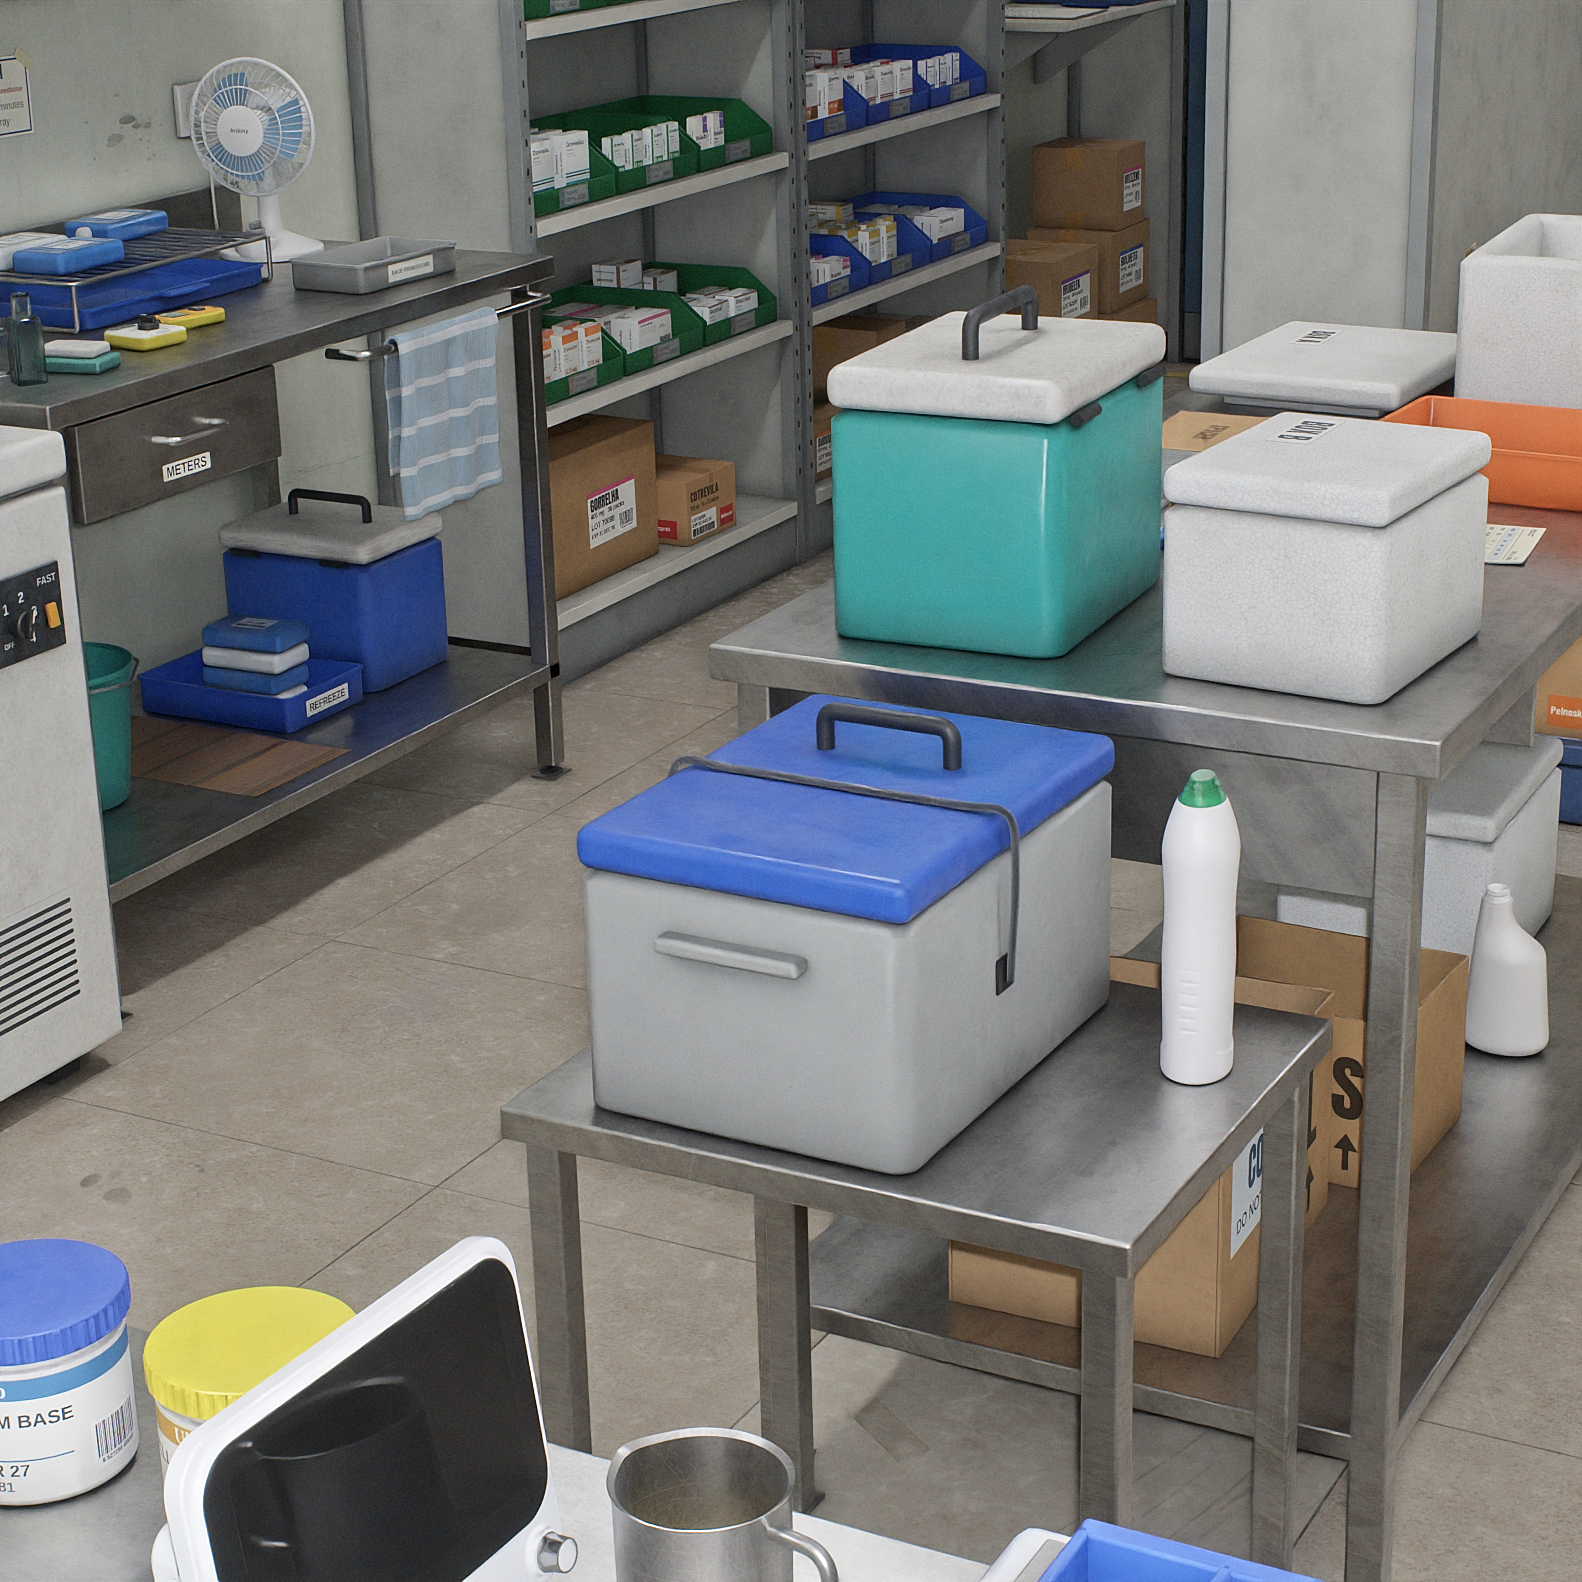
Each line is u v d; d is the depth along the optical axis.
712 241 6.302
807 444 6.390
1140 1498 3.062
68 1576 1.488
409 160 5.430
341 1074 4.068
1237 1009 2.665
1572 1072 3.511
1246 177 4.705
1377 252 4.643
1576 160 5.307
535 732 5.172
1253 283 4.752
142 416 4.095
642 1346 3.371
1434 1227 3.164
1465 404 3.474
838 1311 3.030
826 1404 3.247
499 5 5.231
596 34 6.098
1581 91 5.273
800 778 2.507
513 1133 2.517
